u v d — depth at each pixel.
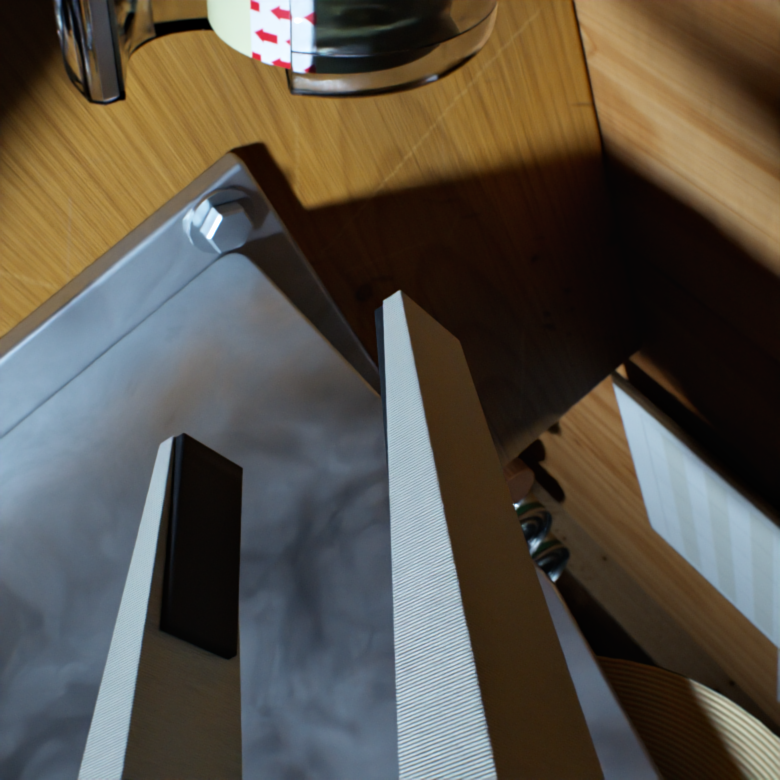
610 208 0.432
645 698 0.227
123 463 0.283
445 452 0.118
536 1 0.332
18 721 0.256
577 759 0.102
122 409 0.291
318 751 0.230
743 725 0.218
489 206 0.383
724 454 0.552
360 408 0.268
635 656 2.202
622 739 0.212
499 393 0.473
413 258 0.375
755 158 0.321
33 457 0.293
